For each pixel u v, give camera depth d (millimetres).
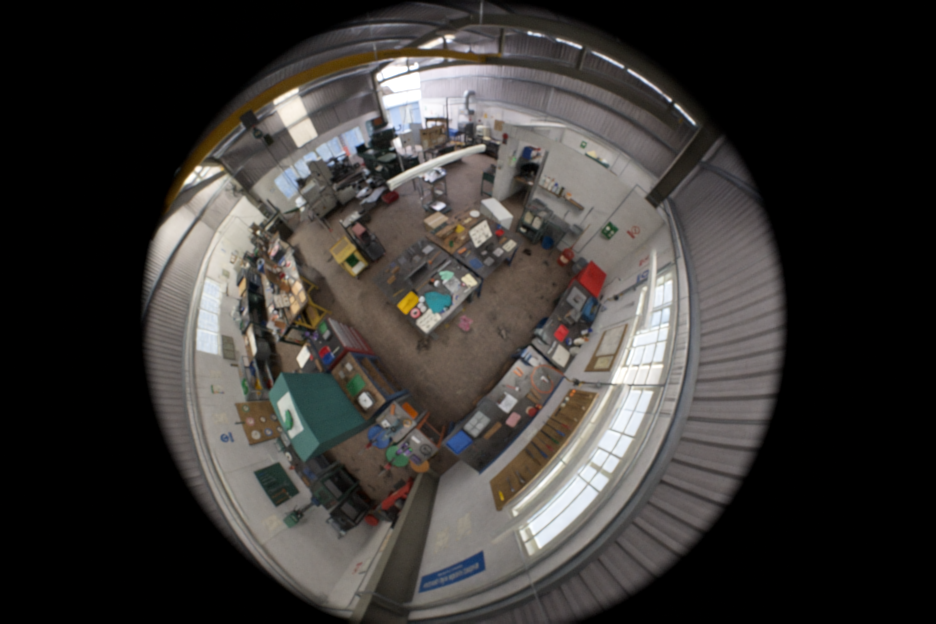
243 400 1368
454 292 2417
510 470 1265
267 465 1016
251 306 2623
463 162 5024
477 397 2701
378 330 3063
